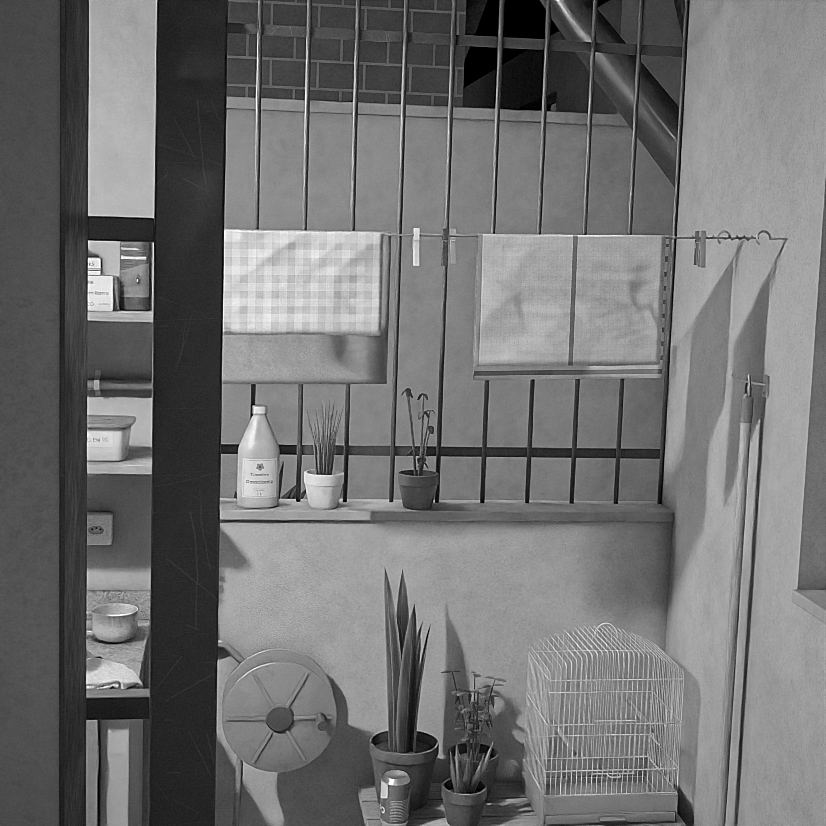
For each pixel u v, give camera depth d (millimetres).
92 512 3192
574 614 3390
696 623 3212
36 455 752
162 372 887
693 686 3225
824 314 2590
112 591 3210
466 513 3308
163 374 887
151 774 920
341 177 5949
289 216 5940
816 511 2638
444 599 3340
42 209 736
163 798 923
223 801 3330
